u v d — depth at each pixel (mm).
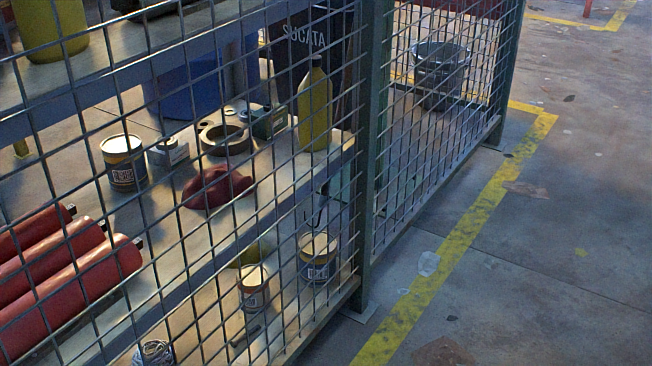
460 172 2304
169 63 850
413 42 3489
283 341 1350
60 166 2341
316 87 1320
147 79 824
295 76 2539
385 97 1983
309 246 1595
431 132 2572
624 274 1815
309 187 1318
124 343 950
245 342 1467
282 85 2610
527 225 2023
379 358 1550
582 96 2881
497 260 1868
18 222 661
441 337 1606
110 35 860
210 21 909
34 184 2234
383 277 1809
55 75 739
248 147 1423
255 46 2700
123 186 1258
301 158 1385
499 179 2262
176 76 2534
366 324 1649
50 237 1022
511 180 2257
